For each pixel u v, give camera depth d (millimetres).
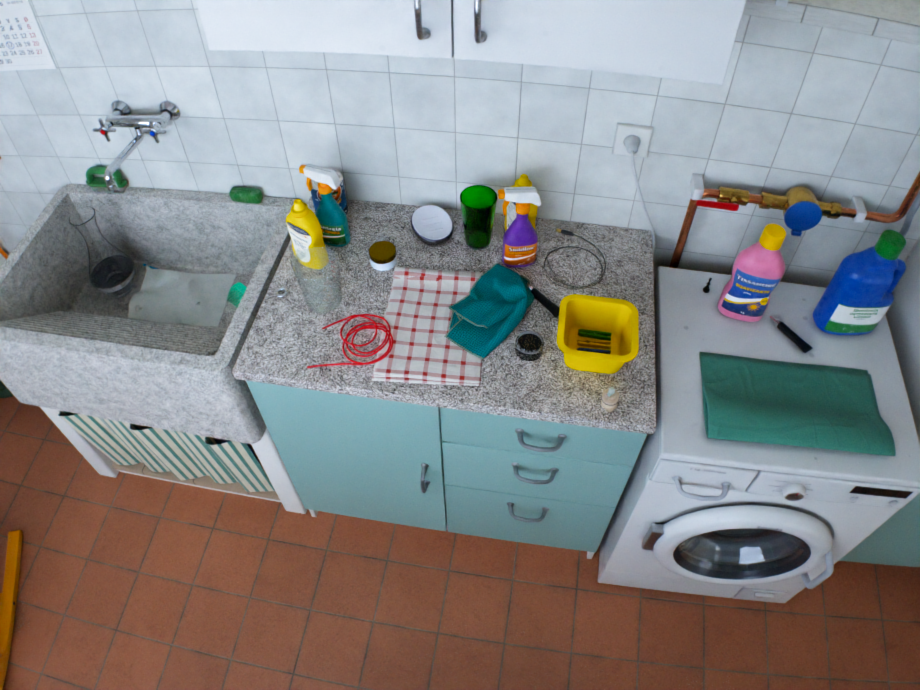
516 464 1641
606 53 1048
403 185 1751
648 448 1536
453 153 1645
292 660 1925
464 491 1817
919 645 1876
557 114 1509
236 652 1937
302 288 1621
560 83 1445
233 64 1530
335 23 1081
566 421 1406
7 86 1660
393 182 1749
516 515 1886
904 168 1431
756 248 1440
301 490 2004
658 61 1041
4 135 1807
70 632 1958
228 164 1785
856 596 1989
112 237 2035
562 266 1651
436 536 2165
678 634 1951
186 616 2002
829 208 1495
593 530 1887
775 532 1836
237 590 2056
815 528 1476
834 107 1356
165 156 1793
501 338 1491
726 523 1494
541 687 1872
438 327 1533
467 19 1042
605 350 1475
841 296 1466
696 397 1461
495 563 2106
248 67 1532
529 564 2102
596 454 1551
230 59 1520
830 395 1451
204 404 1618
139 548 2138
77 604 2015
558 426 1482
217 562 2112
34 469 2315
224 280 2050
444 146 1632
